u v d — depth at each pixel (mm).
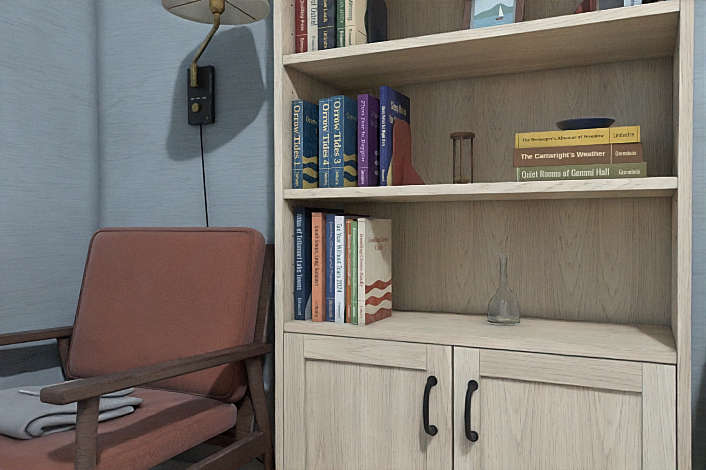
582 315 1391
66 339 1843
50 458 1165
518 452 1160
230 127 1839
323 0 1342
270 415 1794
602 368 1088
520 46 1227
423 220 1545
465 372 1192
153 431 1343
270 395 1794
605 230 1368
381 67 1383
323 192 1320
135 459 1257
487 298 1480
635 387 1067
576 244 1394
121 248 1800
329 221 1370
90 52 2037
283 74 1362
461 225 1504
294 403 1354
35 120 1856
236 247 1649
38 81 1865
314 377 1341
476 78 1484
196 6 1603
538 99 1424
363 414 1293
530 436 1150
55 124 1918
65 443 1228
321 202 1522
